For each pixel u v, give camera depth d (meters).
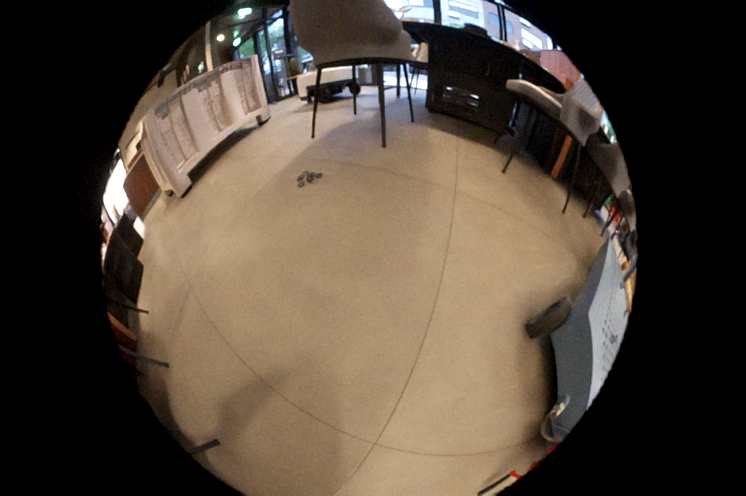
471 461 0.098
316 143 0.737
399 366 0.259
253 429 0.159
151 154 0.318
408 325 0.299
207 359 0.233
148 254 0.446
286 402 0.215
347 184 0.527
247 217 0.482
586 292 0.141
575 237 0.371
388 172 0.555
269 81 2.141
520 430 0.102
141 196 0.706
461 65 0.608
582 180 0.517
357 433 0.186
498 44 0.262
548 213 0.448
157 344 0.187
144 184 0.714
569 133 0.218
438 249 0.385
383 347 0.280
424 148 0.659
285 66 1.914
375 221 0.438
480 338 0.267
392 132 0.765
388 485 0.094
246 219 0.478
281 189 0.544
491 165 0.608
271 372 0.247
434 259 0.371
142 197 0.736
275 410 0.200
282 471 0.096
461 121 0.974
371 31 0.272
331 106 1.242
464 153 0.652
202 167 0.953
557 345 0.145
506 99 0.625
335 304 0.328
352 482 0.102
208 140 0.732
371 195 0.492
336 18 0.217
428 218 0.437
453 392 0.217
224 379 0.216
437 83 0.813
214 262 0.392
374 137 0.730
